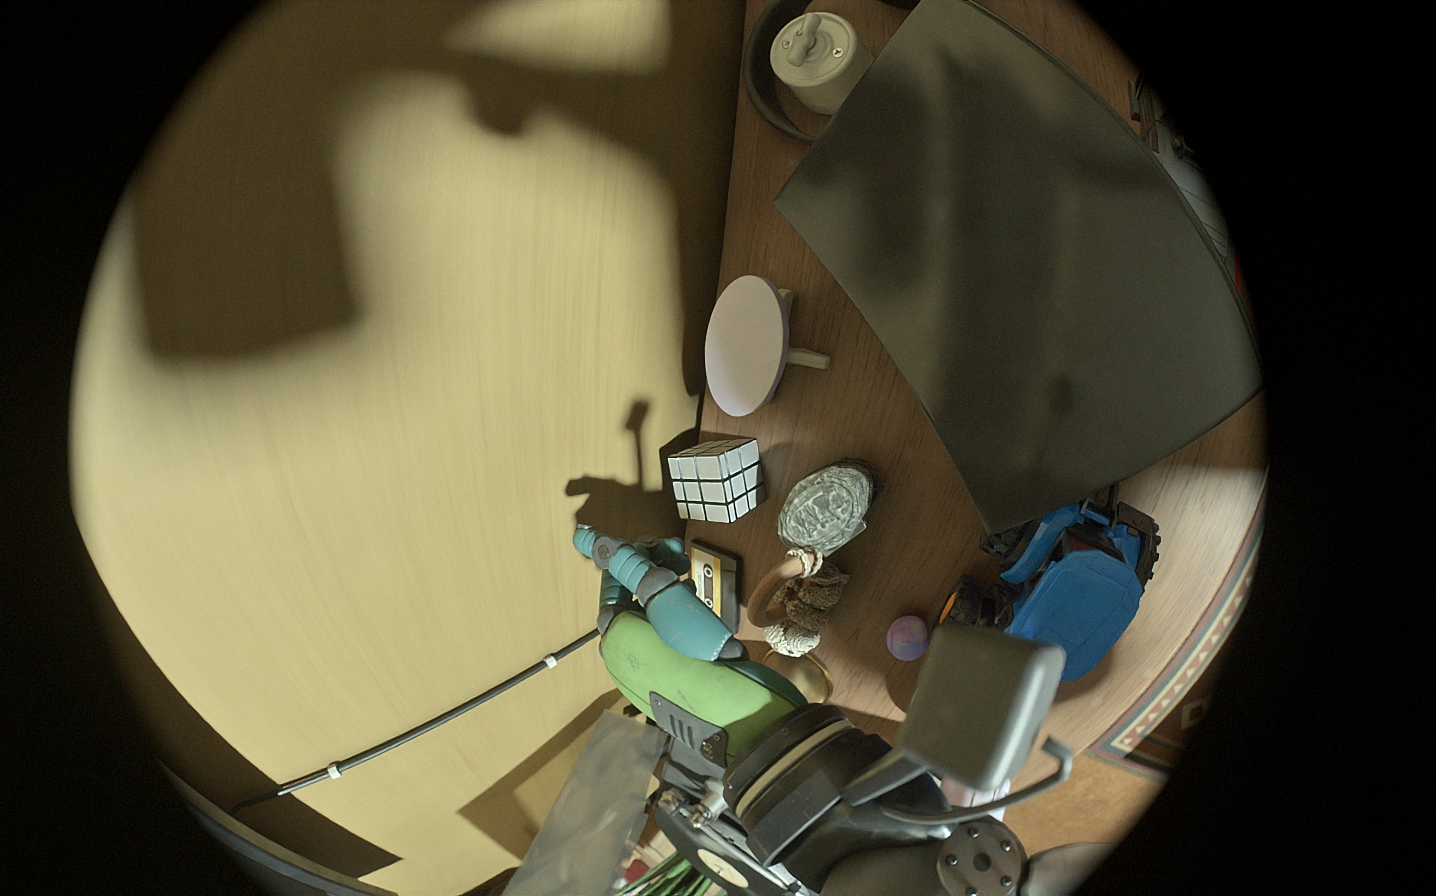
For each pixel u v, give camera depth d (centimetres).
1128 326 8.2
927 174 13.3
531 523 28.1
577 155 20.1
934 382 16.7
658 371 32.7
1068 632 10.7
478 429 22.5
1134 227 6.6
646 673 15.0
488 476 24.1
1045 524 13.6
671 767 45.5
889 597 27.4
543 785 43.4
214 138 5.8
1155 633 11.4
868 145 14.9
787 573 24.6
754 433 33.4
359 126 11.1
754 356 25.3
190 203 6.4
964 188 12.2
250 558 13.1
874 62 12.4
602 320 26.6
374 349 16.3
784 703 12.5
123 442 6.3
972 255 13.2
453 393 20.5
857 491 23.7
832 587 27.5
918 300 16.1
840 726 11.3
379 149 12.4
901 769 6.0
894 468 25.5
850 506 24.1
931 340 16.2
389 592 20.6
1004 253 11.9
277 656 14.8
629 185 23.7
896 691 28.0
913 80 11.5
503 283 20.3
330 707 18.1
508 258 20.0
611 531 35.4
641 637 15.9
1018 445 13.8
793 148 24.0
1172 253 5.4
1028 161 9.3
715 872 41.3
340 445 16.3
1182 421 6.7
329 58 8.0
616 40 17.6
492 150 16.5
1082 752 55.9
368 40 8.8
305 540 15.7
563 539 31.1
